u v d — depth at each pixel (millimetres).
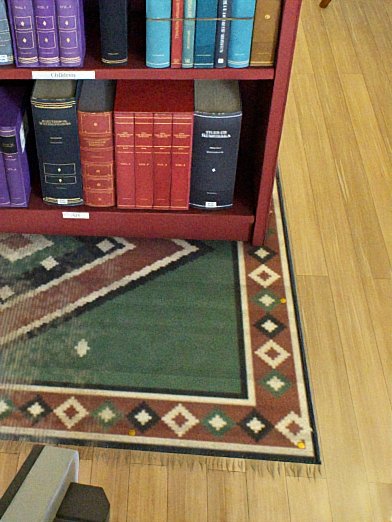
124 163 1508
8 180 1580
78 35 1326
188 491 1214
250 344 1411
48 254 1632
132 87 1485
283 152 1827
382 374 1344
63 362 1417
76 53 1348
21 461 1279
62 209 1611
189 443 1272
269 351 1396
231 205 1567
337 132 1866
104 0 1273
